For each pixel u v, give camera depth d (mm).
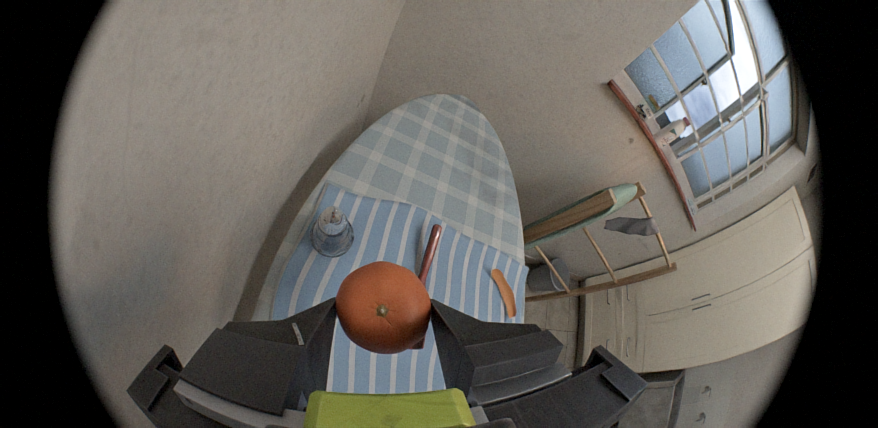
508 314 294
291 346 56
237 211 185
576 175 745
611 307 1287
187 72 62
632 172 642
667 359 702
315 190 261
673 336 744
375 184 297
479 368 60
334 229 185
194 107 81
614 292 1319
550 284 1276
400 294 106
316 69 231
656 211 761
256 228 245
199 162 105
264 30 107
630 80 535
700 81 433
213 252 152
